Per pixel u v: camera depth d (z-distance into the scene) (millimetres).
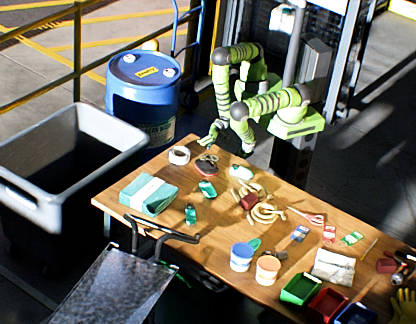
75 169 5059
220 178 4149
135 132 4676
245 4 6354
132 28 9609
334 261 3722
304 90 4118
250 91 4477
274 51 6295
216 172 4148
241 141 5945
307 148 4645
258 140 5979
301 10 4124
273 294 3522
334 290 3529
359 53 5883
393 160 5955
